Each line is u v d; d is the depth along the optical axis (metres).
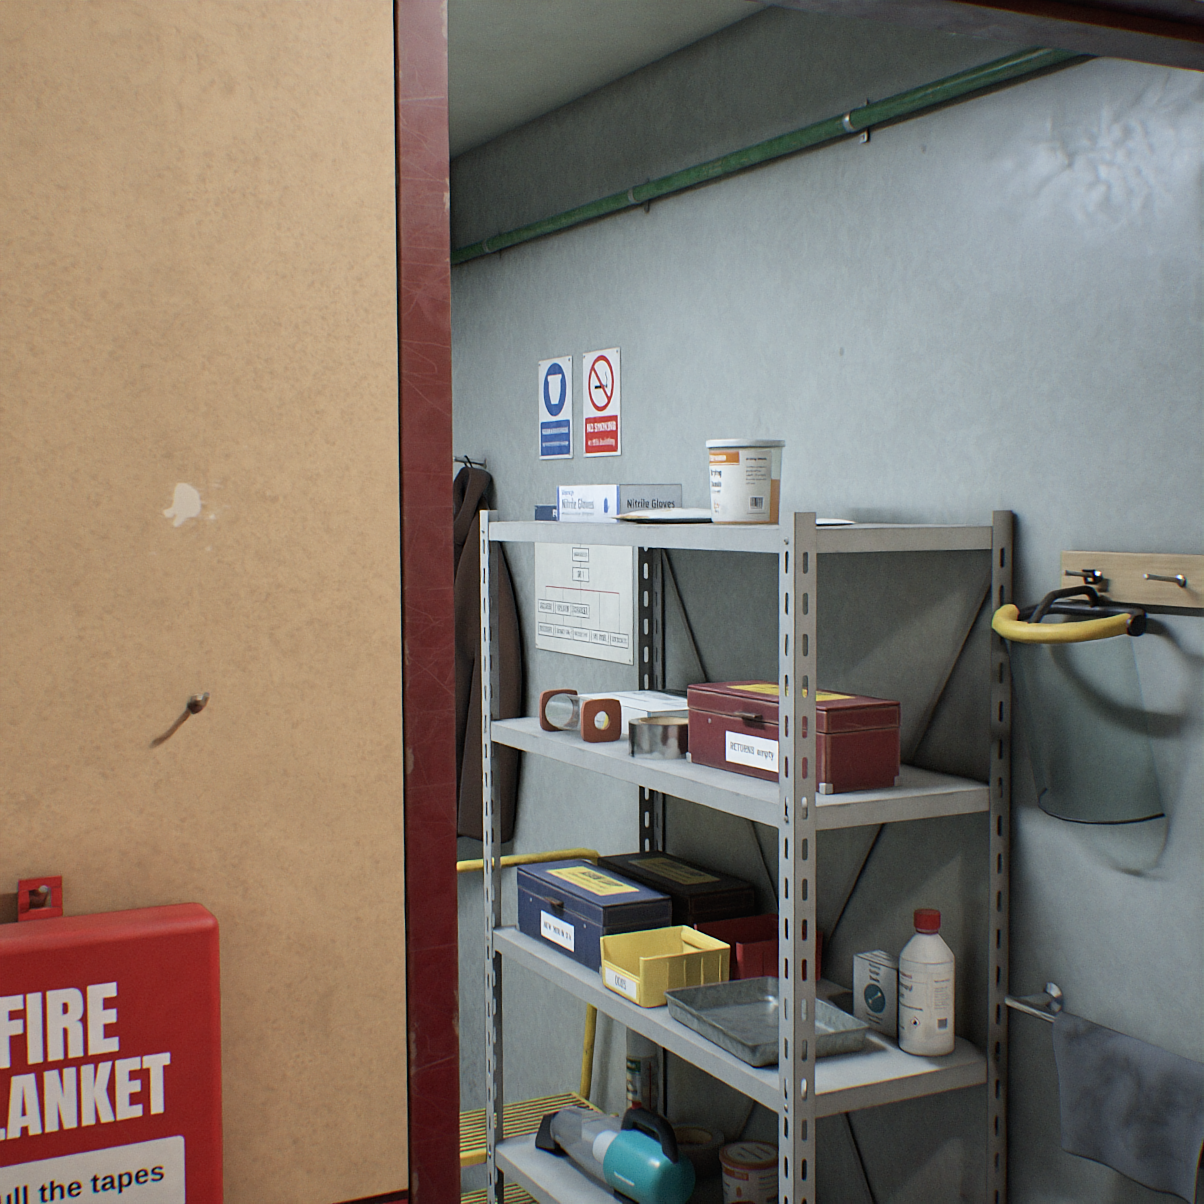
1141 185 1.961
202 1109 0.929
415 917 1.030
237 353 0.963
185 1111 0.925
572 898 2.681
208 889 0.971
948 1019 2.215
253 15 0.957
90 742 0.936
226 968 0.979
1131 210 1.976
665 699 2.779
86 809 0.937
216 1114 0.934
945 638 2.306
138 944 0.906
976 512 2.240
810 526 2.025
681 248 2.902
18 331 0.907
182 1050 0.922
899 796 2.117
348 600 1.001
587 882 2.742
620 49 2.884
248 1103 0.989
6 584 0.911
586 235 3.217
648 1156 2.610
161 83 0.935
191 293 0.949
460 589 3.607
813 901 2.056
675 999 2.356
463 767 3.607
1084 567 2.042
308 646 0.991
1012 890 2.201
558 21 2.714
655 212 2.978
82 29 0.914
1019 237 2.148
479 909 3.797
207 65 0.946
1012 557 2.180
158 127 0.936
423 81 1.004
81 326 0.922
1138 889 2.003
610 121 3.116
